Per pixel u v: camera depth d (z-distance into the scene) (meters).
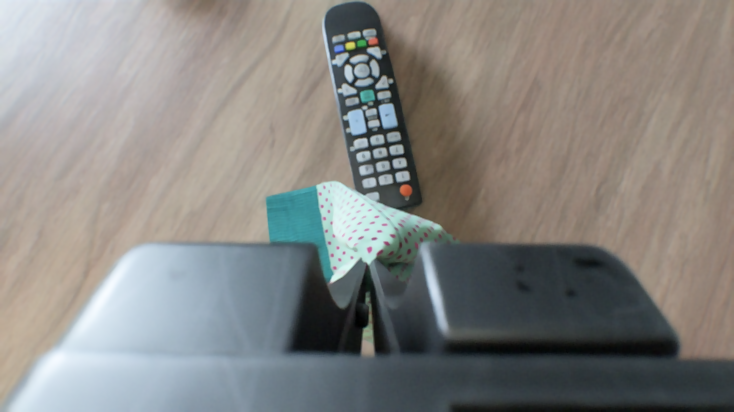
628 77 0.276
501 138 0.269
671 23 0.283
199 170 0.270
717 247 0.249
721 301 0.242
